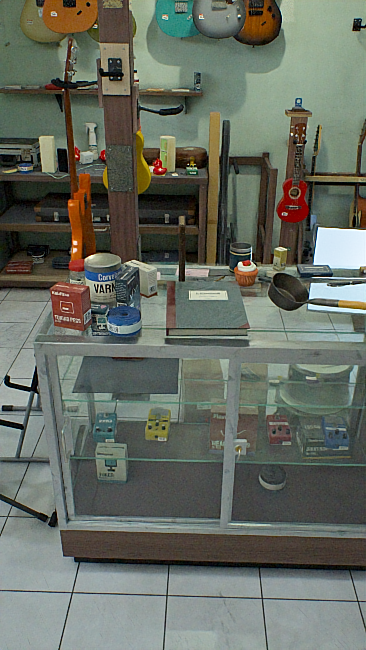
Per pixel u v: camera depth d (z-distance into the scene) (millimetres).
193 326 1434
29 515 2063
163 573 1849
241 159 3843
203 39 3537
